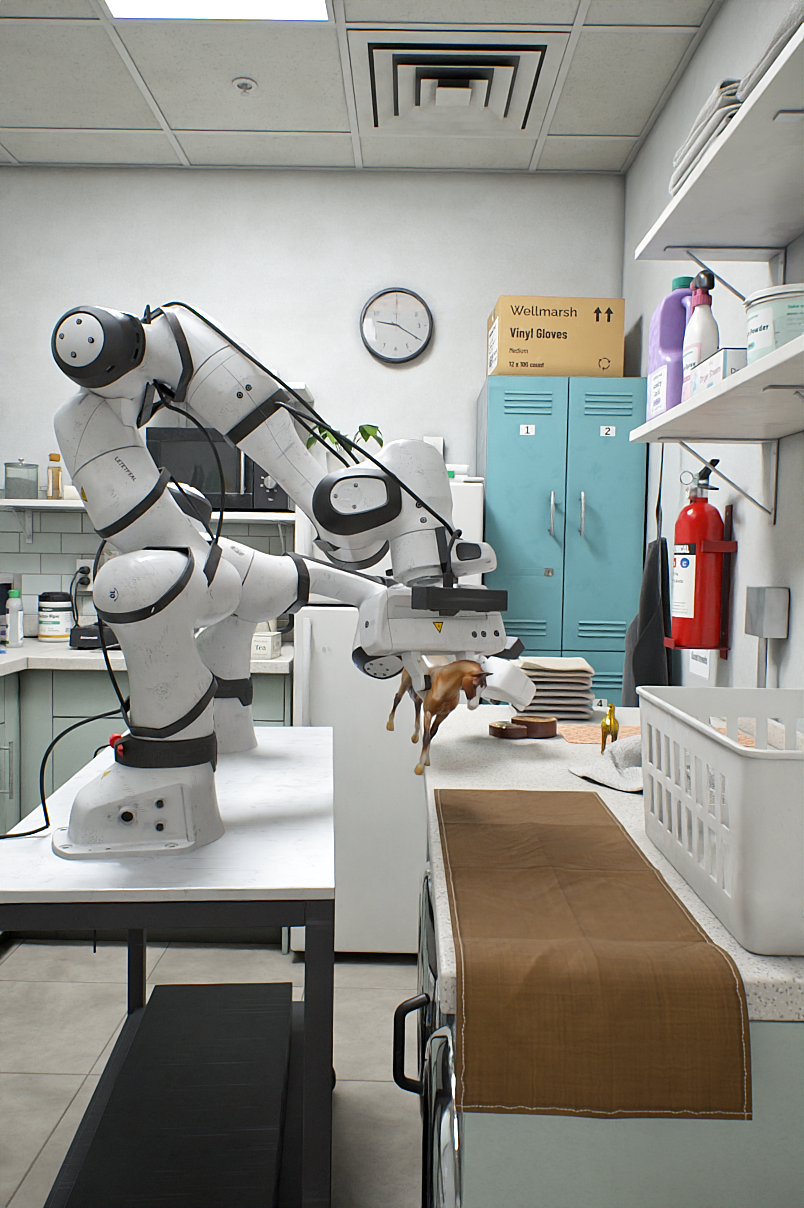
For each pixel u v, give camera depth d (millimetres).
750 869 729
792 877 724
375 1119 1985
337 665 2680
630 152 3069
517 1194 704
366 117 2838
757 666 1834
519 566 2858
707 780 817
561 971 696
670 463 2609
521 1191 704
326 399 3284
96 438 1205
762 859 723
